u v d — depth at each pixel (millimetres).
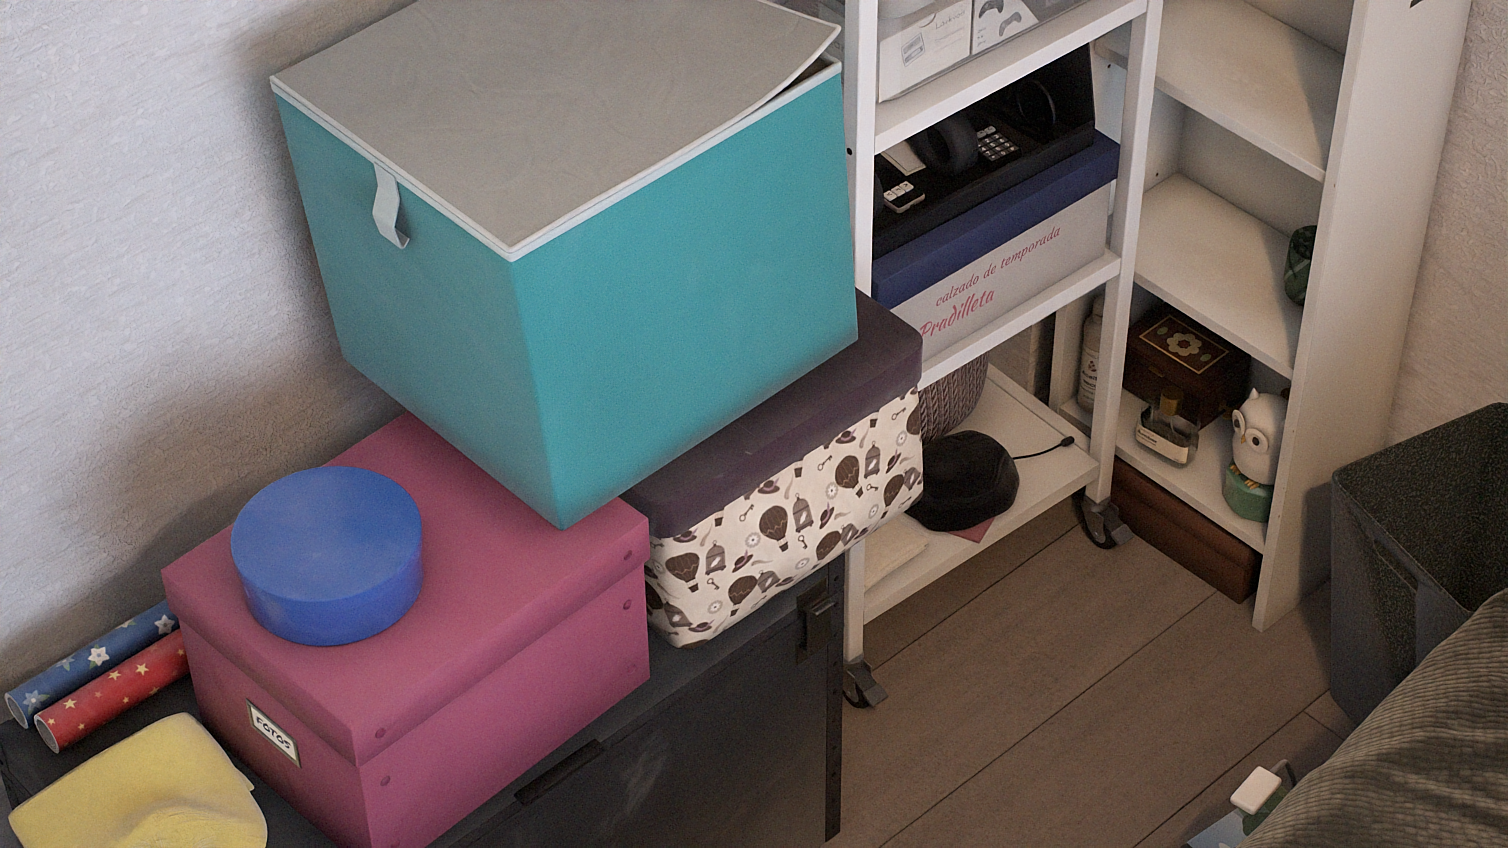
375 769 2401
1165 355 3366
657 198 2352
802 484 2654
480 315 2369
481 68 2435
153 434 2704
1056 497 3311
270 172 2633
